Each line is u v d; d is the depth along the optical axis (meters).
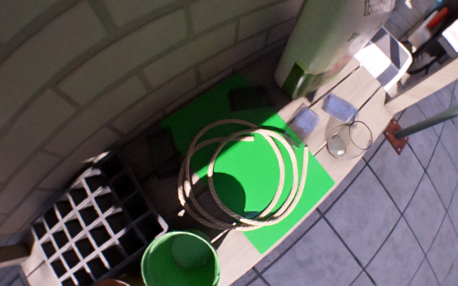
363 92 0.515
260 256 0.370
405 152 0.707
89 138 0.307
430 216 0.636
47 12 0.109
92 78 0.215
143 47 0.239
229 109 0.451
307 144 0.448
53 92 0.182
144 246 0.310
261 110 0.458
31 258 0.296
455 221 0.640
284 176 0.420
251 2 0.299
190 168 0.407
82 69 0.192
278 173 0.420
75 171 0.338
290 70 0.398
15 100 0.140
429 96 0.838
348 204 0.620
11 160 0.182
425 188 0.670
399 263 0.568
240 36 0.373
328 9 0.232
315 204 0.409
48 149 0.237
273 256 0.554
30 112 0.169
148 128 0.436
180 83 0.378
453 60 0.258
